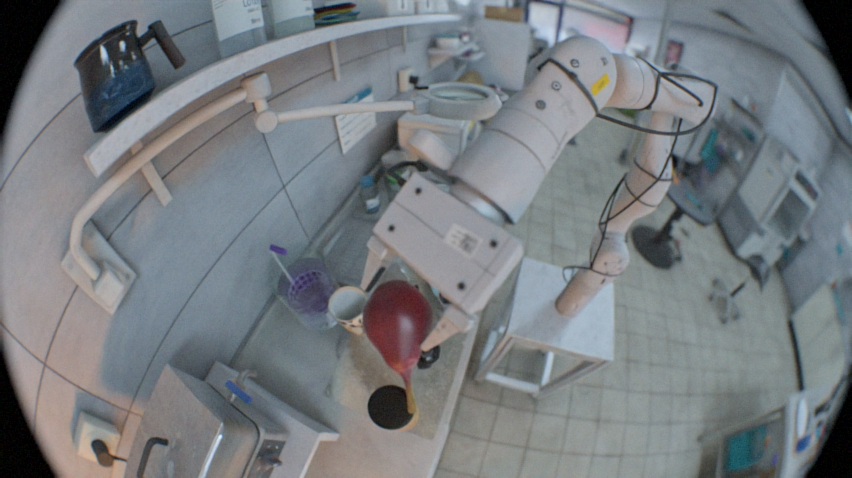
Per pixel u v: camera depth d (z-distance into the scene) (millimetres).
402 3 432
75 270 114
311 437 334
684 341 1293
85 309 135
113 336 184
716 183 2145
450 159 222
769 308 1247
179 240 317
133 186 211
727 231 1926
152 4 108
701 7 1088
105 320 172
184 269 334
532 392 1137
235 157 397
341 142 706
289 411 392
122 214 200
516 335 734
